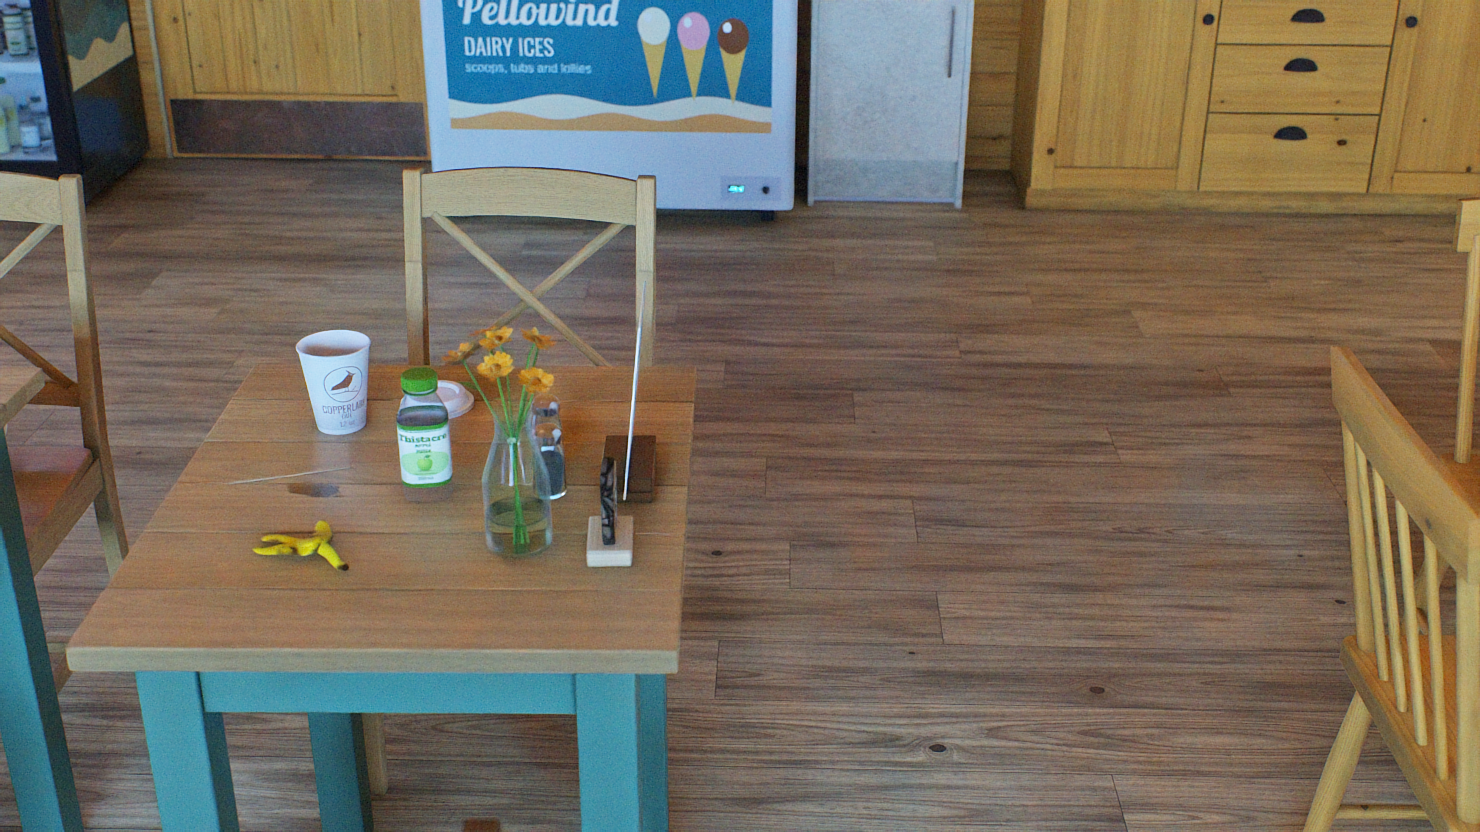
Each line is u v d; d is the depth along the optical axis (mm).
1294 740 2760
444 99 4961
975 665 2955
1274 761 2708
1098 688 2893
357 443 2049
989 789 2638
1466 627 1742
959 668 2946
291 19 5536
